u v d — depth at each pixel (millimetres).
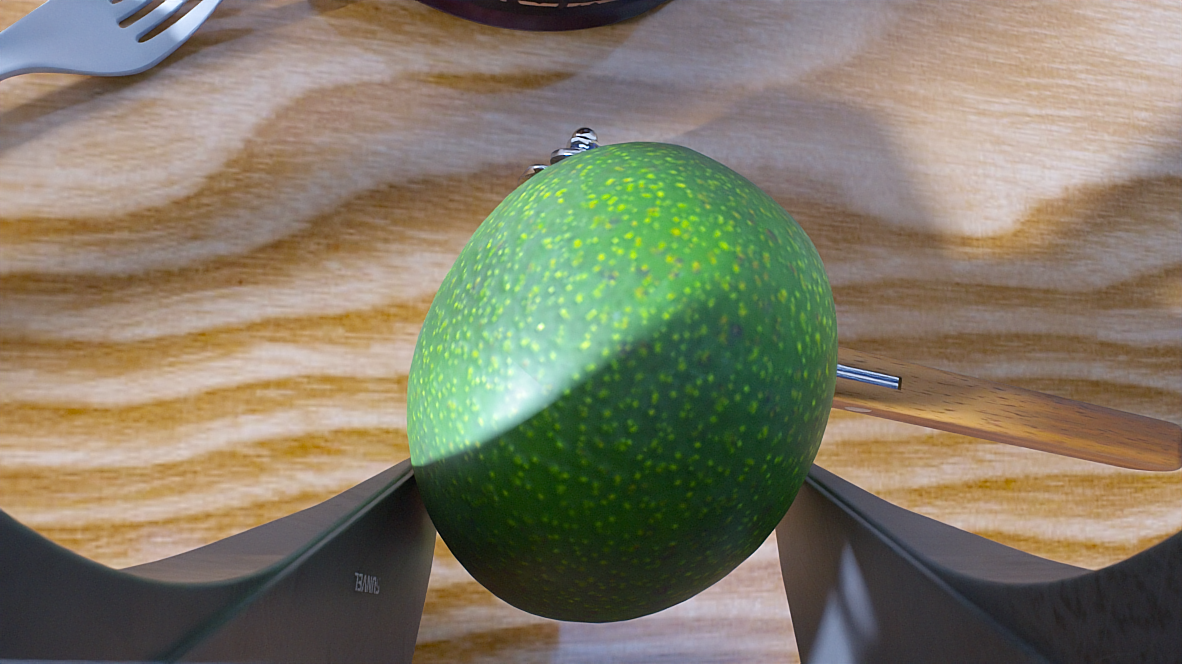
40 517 186
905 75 262
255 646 81
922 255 256
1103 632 60
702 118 241
